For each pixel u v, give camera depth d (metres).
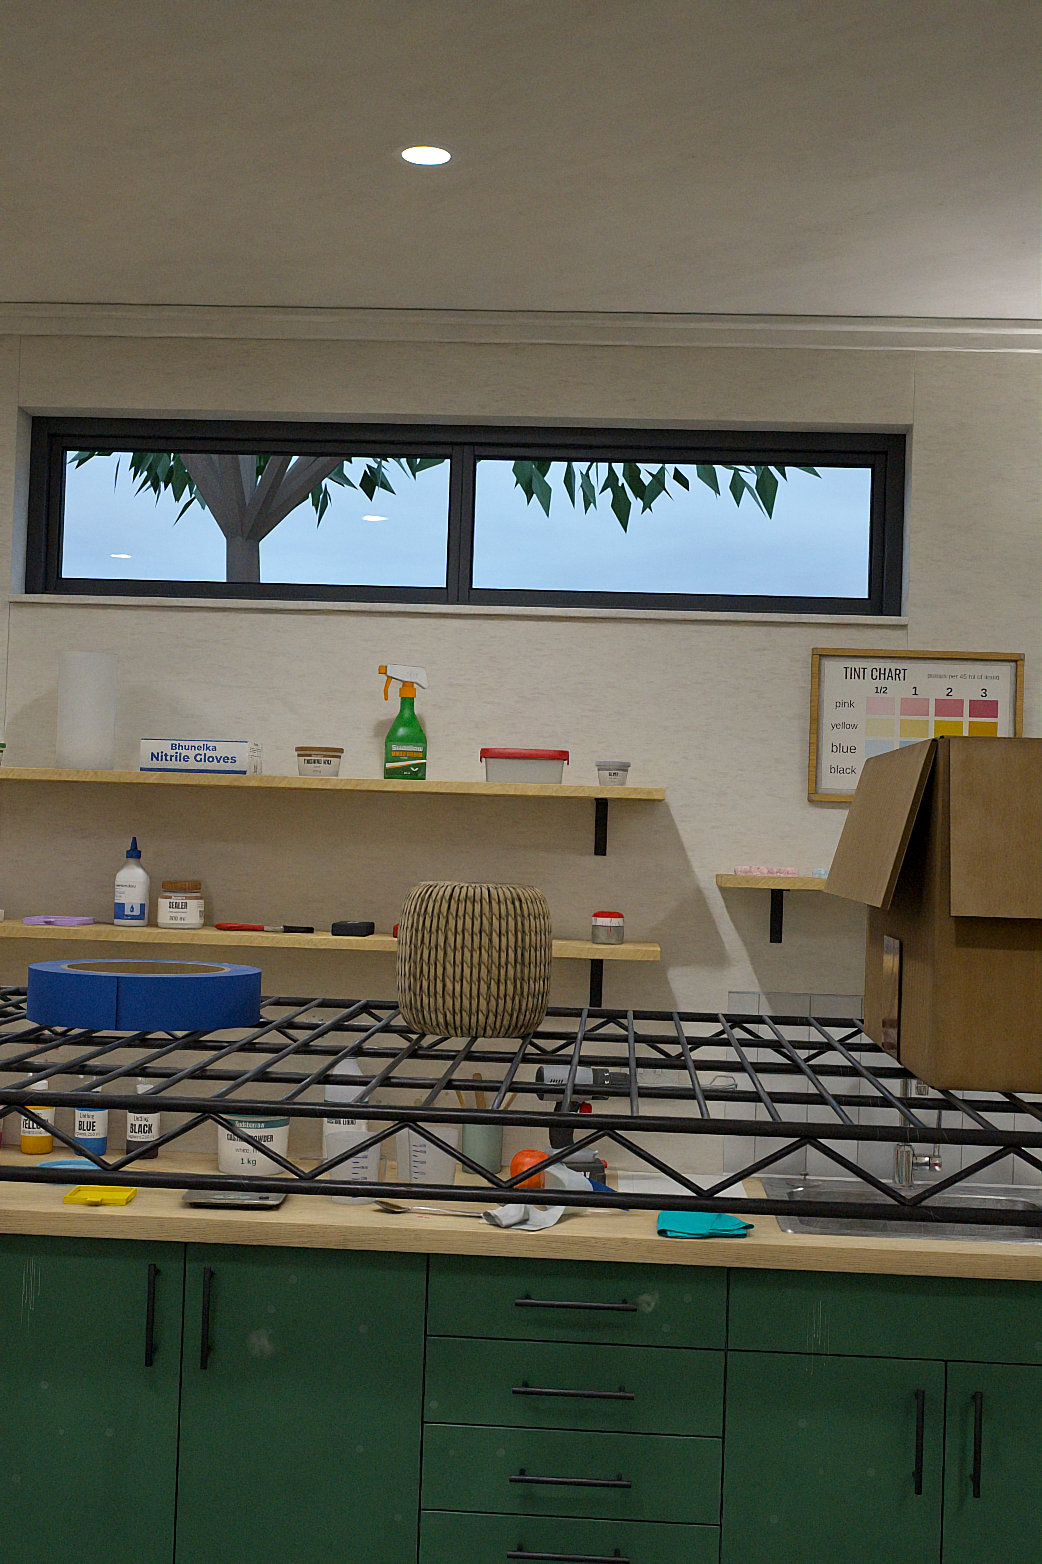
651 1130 0.657
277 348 3.806
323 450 3.911
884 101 2.624
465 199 3.088
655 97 2.637
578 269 3.450
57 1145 3.782
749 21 2.382
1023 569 3.707
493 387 3.779
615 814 3.739
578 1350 3.134
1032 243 3.217
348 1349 3.156
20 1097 0.669
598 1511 3.124
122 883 3.670
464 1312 3.147
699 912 3.723
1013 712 3.693
